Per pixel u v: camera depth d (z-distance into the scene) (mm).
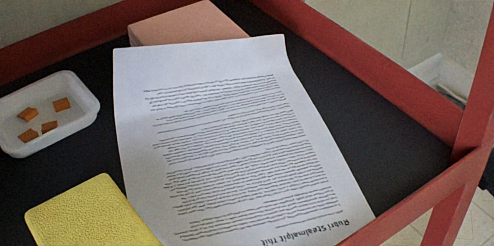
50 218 447
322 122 588
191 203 512
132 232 436
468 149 509
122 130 585
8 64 649
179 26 647
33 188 528
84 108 611
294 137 572
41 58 674
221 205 510
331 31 660
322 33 677
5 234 486
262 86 634
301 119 592
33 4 688
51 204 458
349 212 499
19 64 659
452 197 556
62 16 725
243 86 632
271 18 739
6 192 524
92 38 704
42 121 599
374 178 529
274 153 556
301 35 710
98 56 687
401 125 582
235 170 541
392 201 508
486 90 461
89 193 467
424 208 488
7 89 645
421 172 533
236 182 530
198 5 681
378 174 533
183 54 590
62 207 455
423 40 1297
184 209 507
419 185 520
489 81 454
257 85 635
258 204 509
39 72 667
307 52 681
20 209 508
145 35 635
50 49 675
